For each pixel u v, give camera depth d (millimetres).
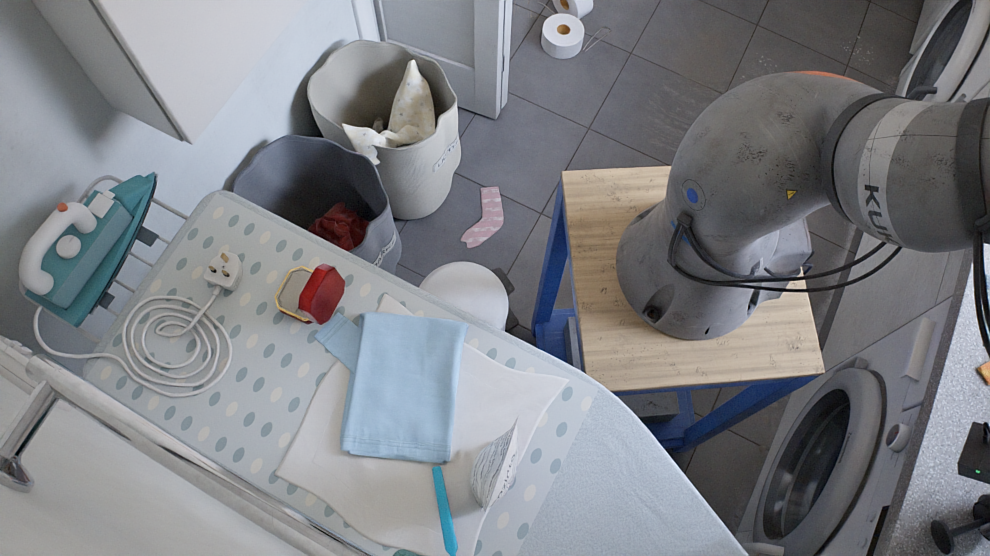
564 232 1389
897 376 1330
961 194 564
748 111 779
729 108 793
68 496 471
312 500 1008
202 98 1172
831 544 1258
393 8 1991
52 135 1149
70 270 1068
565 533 998
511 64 2369
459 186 2203
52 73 1090
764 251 967
